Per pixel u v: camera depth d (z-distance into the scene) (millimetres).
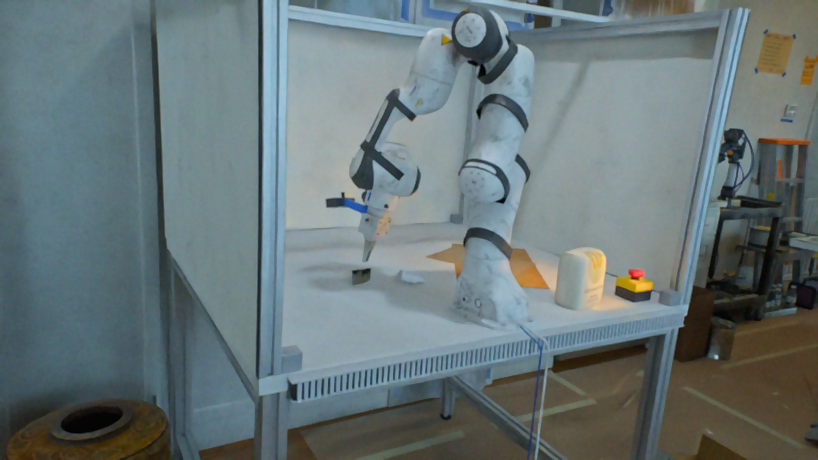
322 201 2201
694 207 1575
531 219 2183
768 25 4498
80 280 1976
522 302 1390
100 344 2054
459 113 2408
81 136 1881
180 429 2062
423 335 1288
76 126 1869
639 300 1629
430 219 2453
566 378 3188
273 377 1063
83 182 1913
